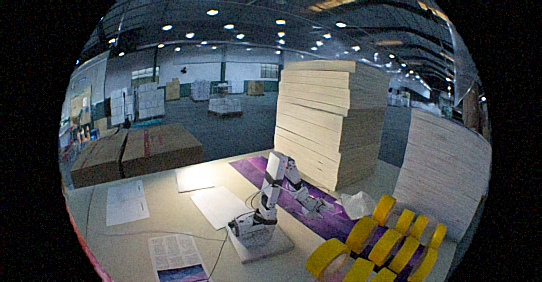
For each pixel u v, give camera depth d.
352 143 0.834
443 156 0.462
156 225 0.549
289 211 0.713
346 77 0.713
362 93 0.759
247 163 1.107
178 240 0.510
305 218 0.675
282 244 0.529
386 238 0.409
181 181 0.856
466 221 0.322
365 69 0.729
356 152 0.854
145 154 1.051
